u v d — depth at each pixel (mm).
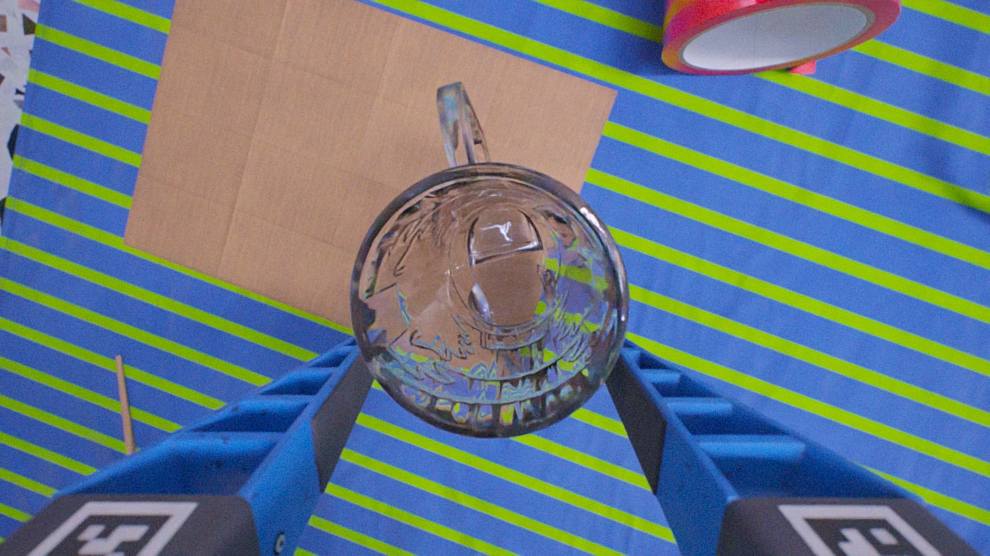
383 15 271
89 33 291
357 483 319
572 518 309
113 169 302
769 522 66
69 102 299
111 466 78
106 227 309
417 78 274
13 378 331
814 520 67
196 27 281
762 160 268
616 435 298
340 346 133
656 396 104
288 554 85
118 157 301
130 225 303
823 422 286
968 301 269
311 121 283
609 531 308
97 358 323
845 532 65
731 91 264
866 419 283
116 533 64
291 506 86
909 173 262
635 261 282
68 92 298
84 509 68
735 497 71
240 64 282
